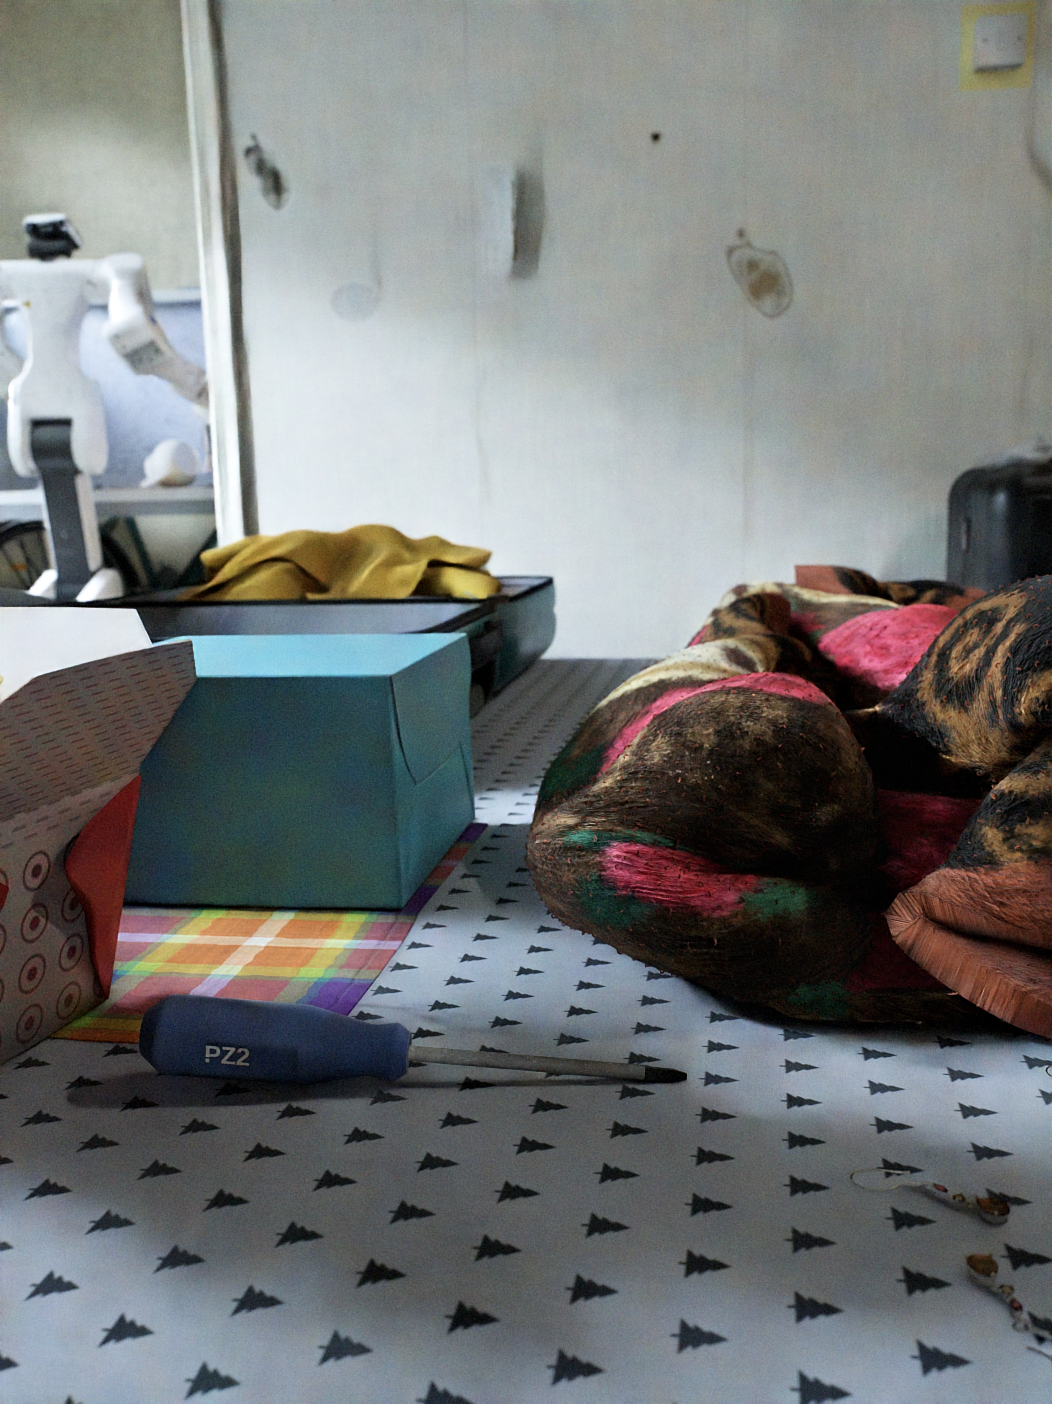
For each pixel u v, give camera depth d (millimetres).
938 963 527
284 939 668
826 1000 534
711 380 2623
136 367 3486
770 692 618
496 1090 495
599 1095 489
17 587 5261
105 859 556
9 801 490
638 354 2627
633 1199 416
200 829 717
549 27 2541
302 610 1384
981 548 2277
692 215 2575
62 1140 466
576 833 568
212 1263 385
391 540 1636
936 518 2632
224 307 2657
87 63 4910
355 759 697
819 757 577
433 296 2640
